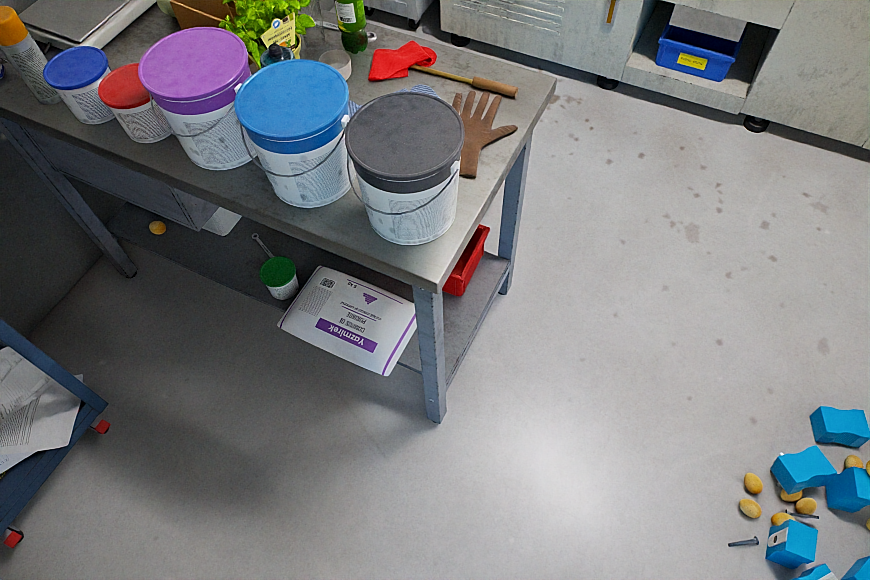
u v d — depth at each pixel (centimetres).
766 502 170.3
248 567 166.1
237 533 170.8
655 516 169.4
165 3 148.3
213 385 194.3
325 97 107.8
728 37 222.3
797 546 153.4
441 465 178.7
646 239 217.9
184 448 183.9
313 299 173.6
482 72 139.5
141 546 169.9
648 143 241.8
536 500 172.7
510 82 137.5
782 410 183.8
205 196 126.3
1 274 188.4
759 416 183.1
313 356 198.4
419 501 173.6
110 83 125.3
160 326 206.1
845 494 162.7
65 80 126.3
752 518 168.2
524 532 168.4
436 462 179.2
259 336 202.9
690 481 173.9
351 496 175.0
